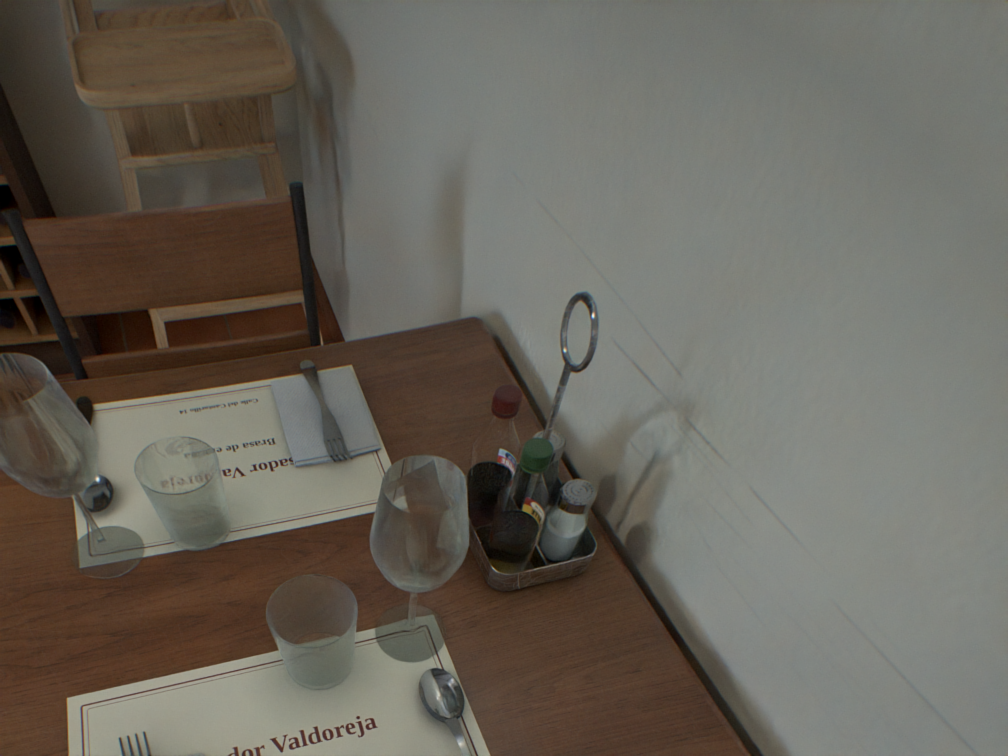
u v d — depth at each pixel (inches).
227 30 53.83
